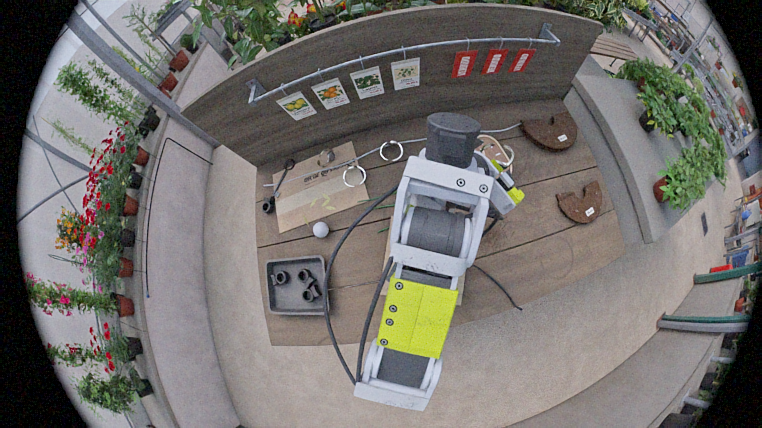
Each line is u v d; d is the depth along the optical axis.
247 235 1.526
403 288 0.197
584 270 0.462
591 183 0.508
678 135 0.424
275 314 0.549
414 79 0.443
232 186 1.686
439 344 0.185
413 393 0.183
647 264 0.986
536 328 1.082
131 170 0.939
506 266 0.507
